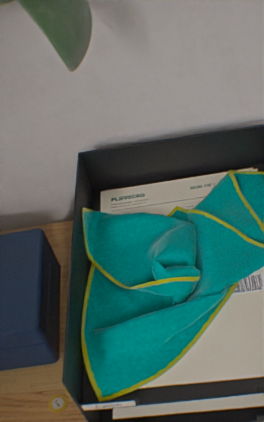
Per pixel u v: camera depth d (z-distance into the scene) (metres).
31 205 0.902
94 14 0.663
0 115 0.770
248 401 0.653
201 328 0.638
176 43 0.694
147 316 0.634
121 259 0.721
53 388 0.716
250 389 0.585
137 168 0.794
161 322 0.628
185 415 0.658
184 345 0.629
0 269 0.743
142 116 0.776
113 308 0.678
